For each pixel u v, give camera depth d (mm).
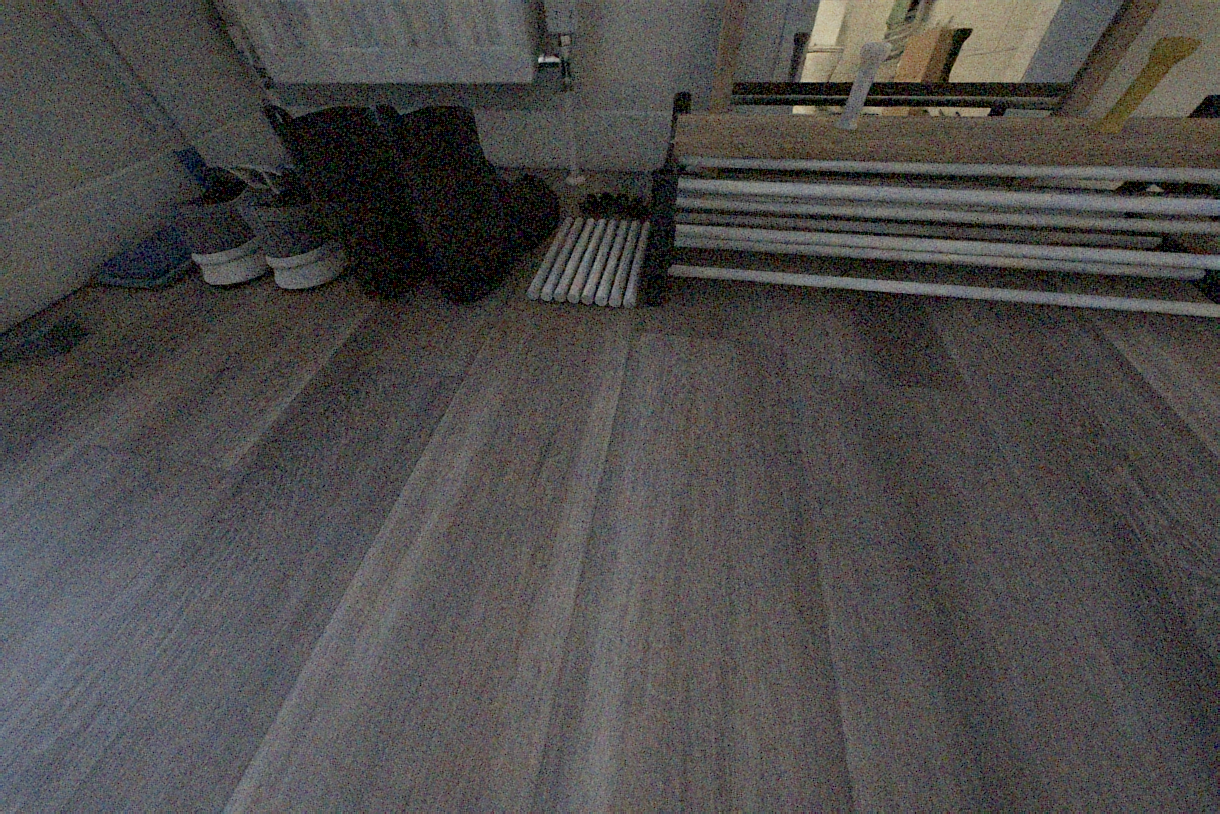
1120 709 222
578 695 235
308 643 258
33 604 281
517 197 518
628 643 251
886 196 361
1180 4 474
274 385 412
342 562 291
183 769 221
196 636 264
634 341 433
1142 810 197
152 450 364
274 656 254
